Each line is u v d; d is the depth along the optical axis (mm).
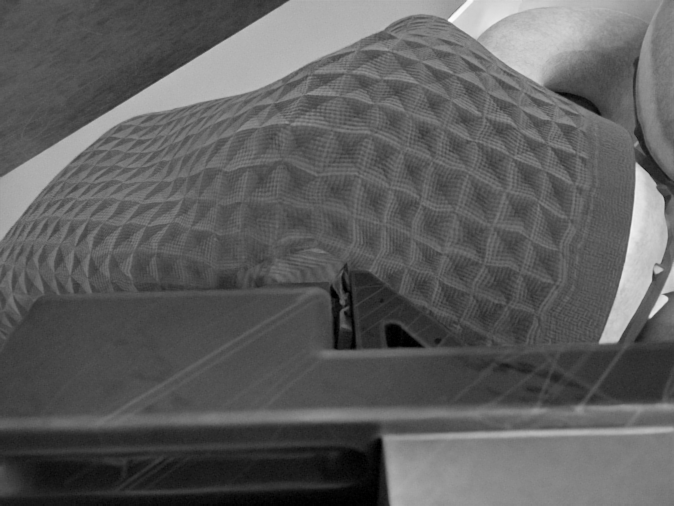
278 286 81
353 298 88
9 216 205
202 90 229
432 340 78
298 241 95
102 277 119
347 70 102
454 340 77
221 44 239
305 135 96
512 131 100
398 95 99
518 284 97
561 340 96
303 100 101
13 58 338
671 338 101
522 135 100
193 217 109
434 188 97
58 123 405
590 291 94
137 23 381
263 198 98
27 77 356
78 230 126
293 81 108
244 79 232
